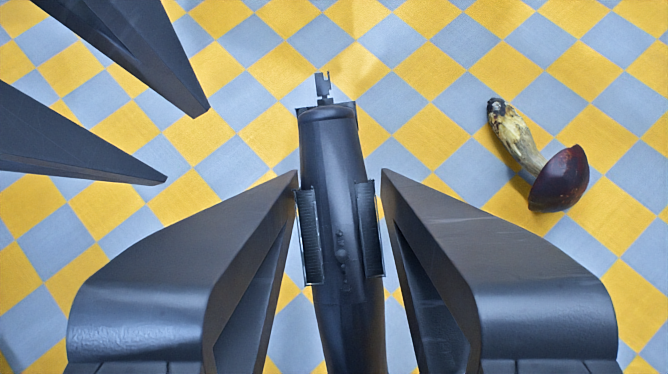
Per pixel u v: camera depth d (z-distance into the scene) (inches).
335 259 5.01
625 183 9.49
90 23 4.46
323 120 4.97
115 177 4.29
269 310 4.54
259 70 11.04
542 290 2.85
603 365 2.78
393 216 5.10
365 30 11.33
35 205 10.01
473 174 9.74
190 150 10.32
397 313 8.75
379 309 5.16
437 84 10.63
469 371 3.01
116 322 2.79
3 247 9.68
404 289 4.79
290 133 10.35
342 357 5.04
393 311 8.77
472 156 9.90
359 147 5.17
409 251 4.85
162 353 2.80
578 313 2.78
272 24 11.55
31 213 9.94
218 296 3.02
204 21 11.70
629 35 10.85
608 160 9.70
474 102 10.40
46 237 9.72
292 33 11.41
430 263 3.75
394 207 5.02
